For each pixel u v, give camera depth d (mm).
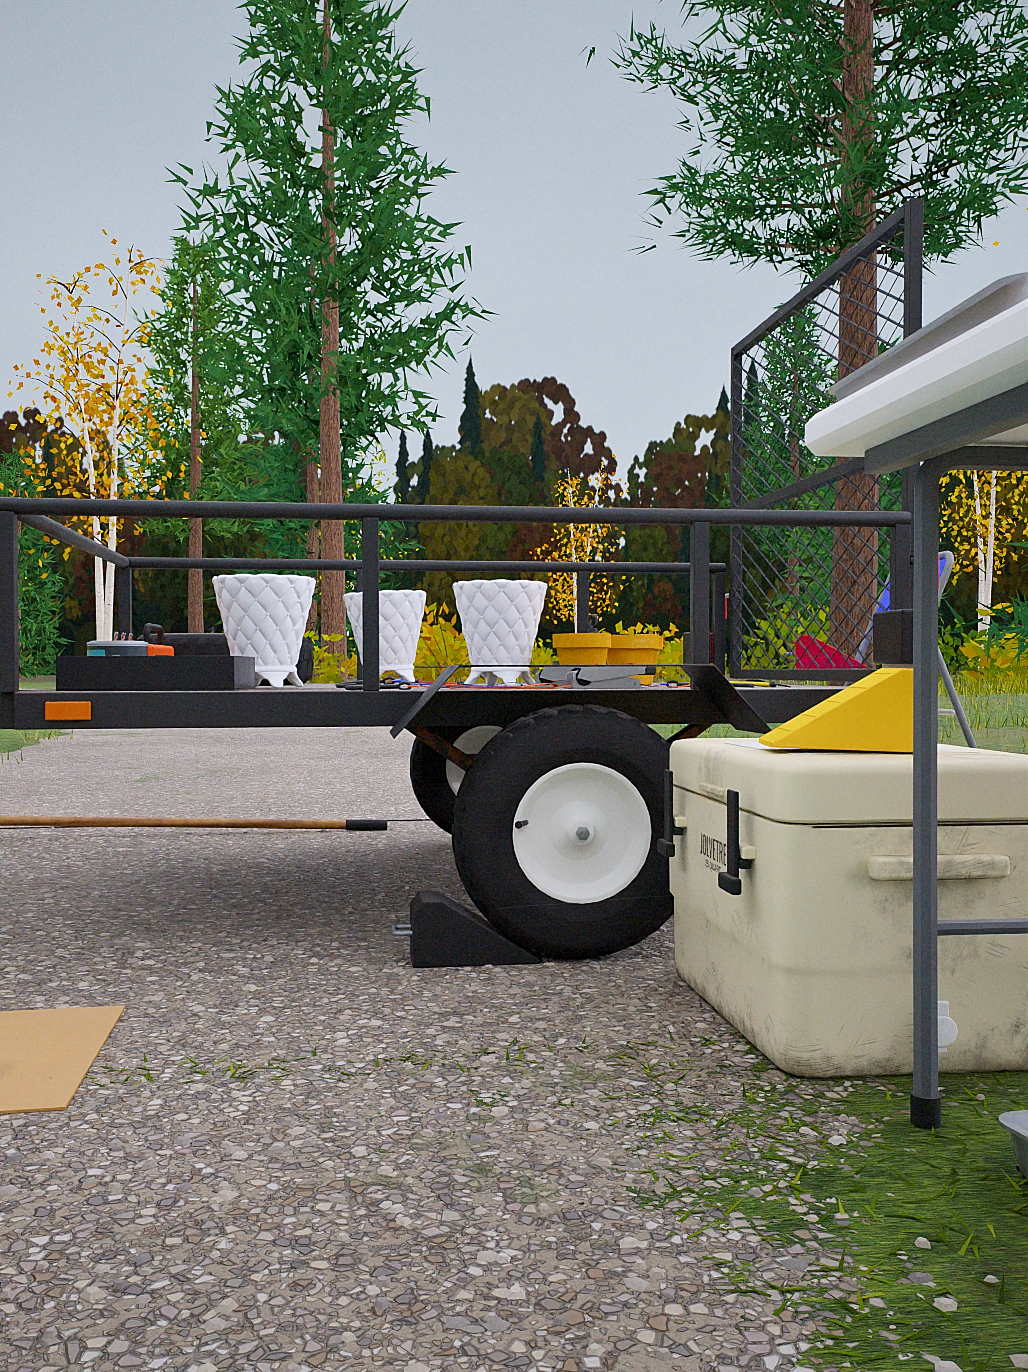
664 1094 1372
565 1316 907
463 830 1954
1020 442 1277
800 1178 1149
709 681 2057
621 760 1979
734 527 3248
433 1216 1070
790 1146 1225
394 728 2032
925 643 1266
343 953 2050
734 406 3243
